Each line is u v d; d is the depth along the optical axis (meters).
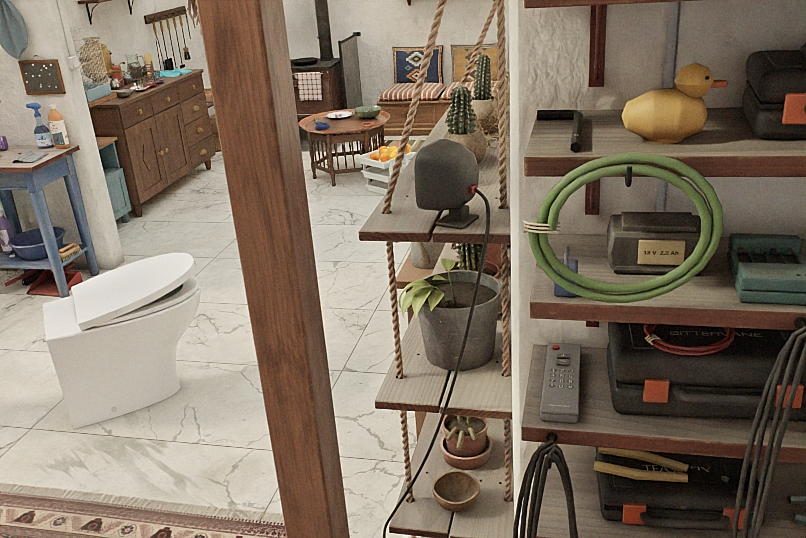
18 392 3.591
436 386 1.412
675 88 0.795
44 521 2.765
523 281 1.077
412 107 1.234
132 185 5.572
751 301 0.822
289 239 0.920
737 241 0.895
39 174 4.250
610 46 0.925
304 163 6.695
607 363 1.022
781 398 0.796
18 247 4.460
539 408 0.968
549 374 1.005
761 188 0.955
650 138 0.805
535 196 1.023
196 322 4.109
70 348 3.097
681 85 0.781
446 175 1.183
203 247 5.079
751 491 0.852
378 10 7.471
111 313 3.096
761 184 0.953
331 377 3.519
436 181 1.192
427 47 1.193
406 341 1.569
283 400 1.021
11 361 3.864
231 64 0.844
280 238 0.920
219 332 3.989
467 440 1.612
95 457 3.099
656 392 0.910
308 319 0.983
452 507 1.493
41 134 4.436
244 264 0.947
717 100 0.925
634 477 1.009
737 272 0.844
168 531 2.674
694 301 0.836
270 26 0.841
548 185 1.012
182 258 3.383
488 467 1.643
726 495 0.976
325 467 1.066
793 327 0.807
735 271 0.857
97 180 4.657
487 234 1.195
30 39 4.308
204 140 6.520
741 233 0.905
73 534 2.694
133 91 5.715
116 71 5.468
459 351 1.428
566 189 0.761
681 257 0.885
